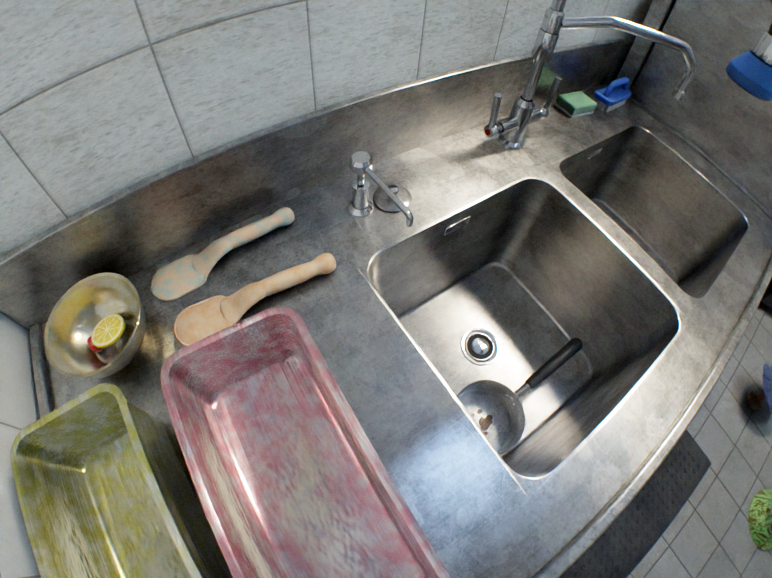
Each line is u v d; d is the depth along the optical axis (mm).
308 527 378
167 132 438
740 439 1165
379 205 631
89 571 287
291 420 445
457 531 377
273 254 580
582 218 650
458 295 867
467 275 892
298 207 633
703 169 754
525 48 681
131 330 502
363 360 491
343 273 563
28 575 257
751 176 704
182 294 535
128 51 333
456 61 618
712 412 1244
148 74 367
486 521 382
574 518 377
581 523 372
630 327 642
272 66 452
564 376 759
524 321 832
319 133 566
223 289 545
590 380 744
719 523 993
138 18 313
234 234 561
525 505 389
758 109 616
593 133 790
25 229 398
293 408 453
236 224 613
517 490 400
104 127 380
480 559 358
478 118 758
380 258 600
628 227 1000
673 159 793
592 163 846
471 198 652
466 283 885
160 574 335
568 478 404
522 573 346
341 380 476
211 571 292
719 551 934
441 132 729
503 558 357
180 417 331
